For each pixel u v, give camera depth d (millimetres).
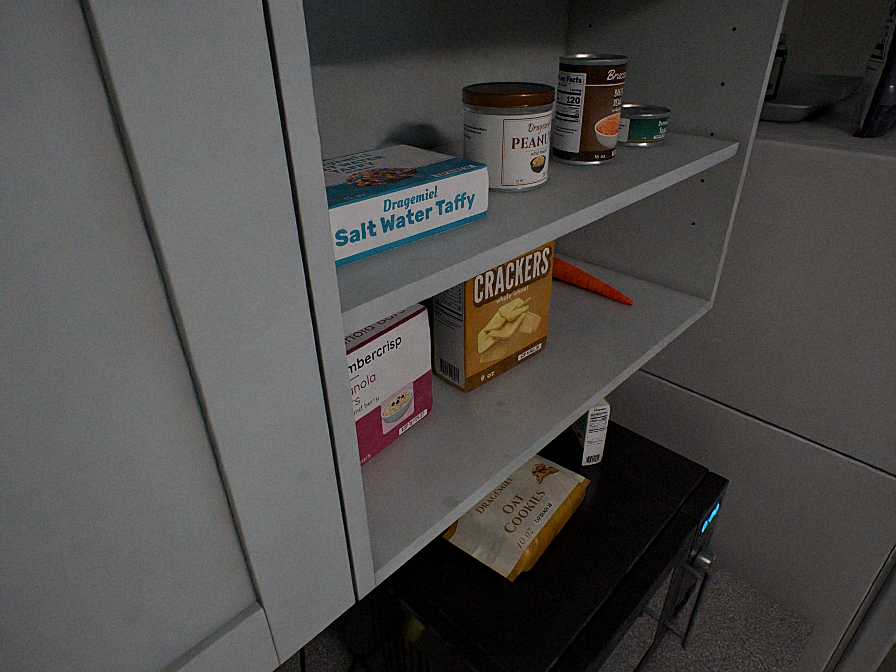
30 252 227
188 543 332
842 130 881
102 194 238
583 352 754
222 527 346
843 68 1653
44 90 212
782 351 926
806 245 843
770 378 956
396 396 584
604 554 762
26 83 208
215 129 254
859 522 942
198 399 304
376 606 773
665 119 737
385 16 638
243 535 350
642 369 1132
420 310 576
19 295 229
